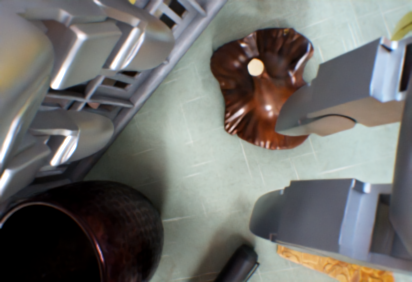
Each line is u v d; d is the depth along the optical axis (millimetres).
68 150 161
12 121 61
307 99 171
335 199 123
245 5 262
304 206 135
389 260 105
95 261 293
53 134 148
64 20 93
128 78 245
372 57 134
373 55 134
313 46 247
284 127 187
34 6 83
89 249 296
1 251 227
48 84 74
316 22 246
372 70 132
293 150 254
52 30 96
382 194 115
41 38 72
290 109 186
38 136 142
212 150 274
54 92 187
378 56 132
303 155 252
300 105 176
